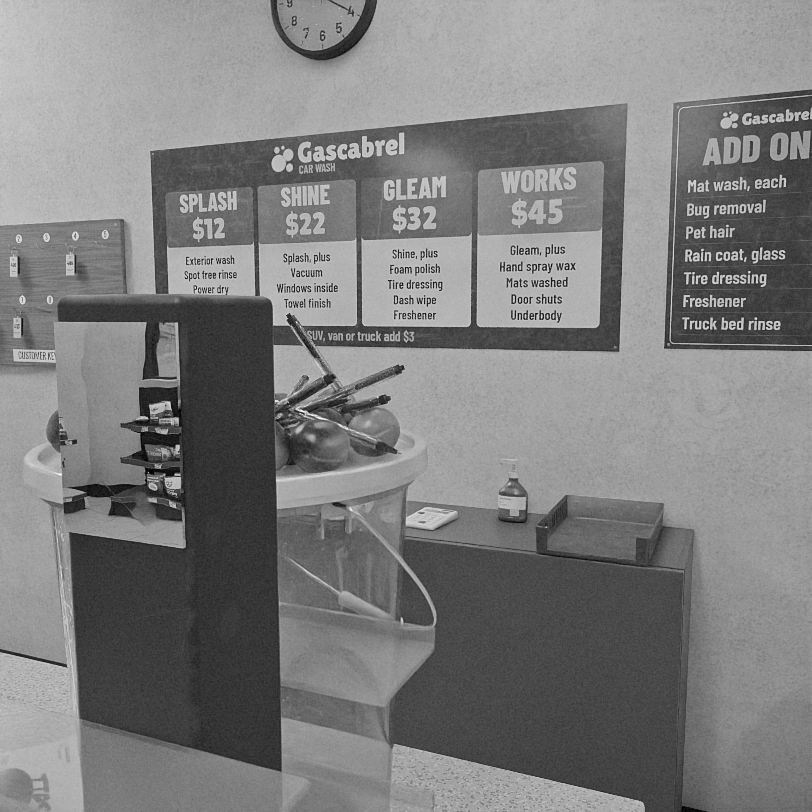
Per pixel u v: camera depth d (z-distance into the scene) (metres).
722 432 1.959
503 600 1.849
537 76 2.040
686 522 2.017
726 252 1.909
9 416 2.922
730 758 2.039
